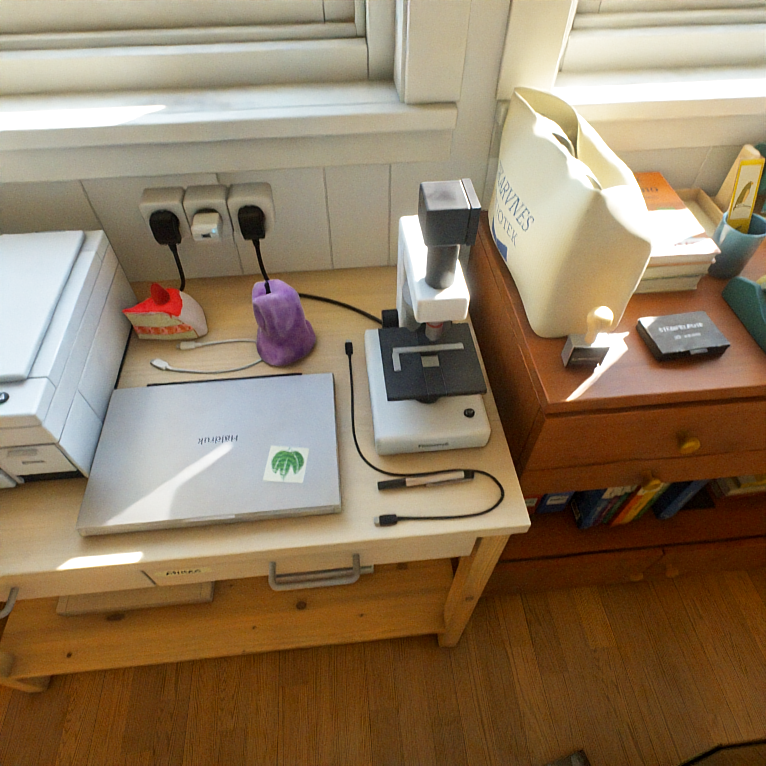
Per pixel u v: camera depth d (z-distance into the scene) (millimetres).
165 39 728
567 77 772
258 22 742
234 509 621
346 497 657
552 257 591
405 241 596
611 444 695
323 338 828
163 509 621
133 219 823
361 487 666
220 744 1109
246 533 628
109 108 710
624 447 705
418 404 691
